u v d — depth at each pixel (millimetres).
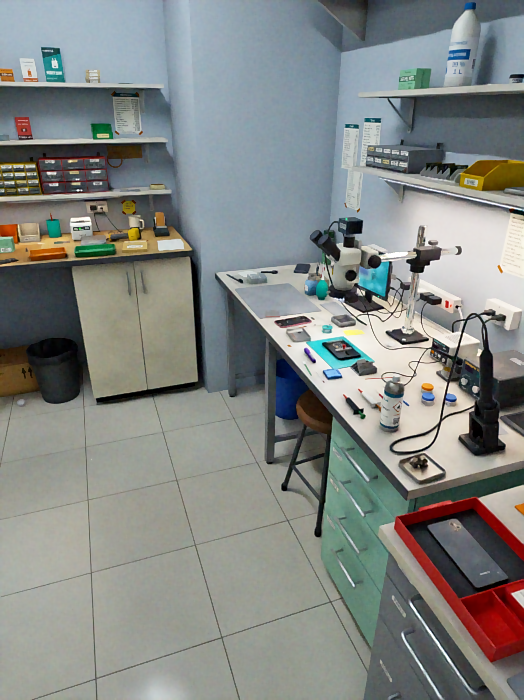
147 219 3081
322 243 1546
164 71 2767
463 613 829
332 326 1982
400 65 1999
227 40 2223
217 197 2509
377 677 1205
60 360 2743
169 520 2068
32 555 1906
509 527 1029
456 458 1232
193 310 2776
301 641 1599
